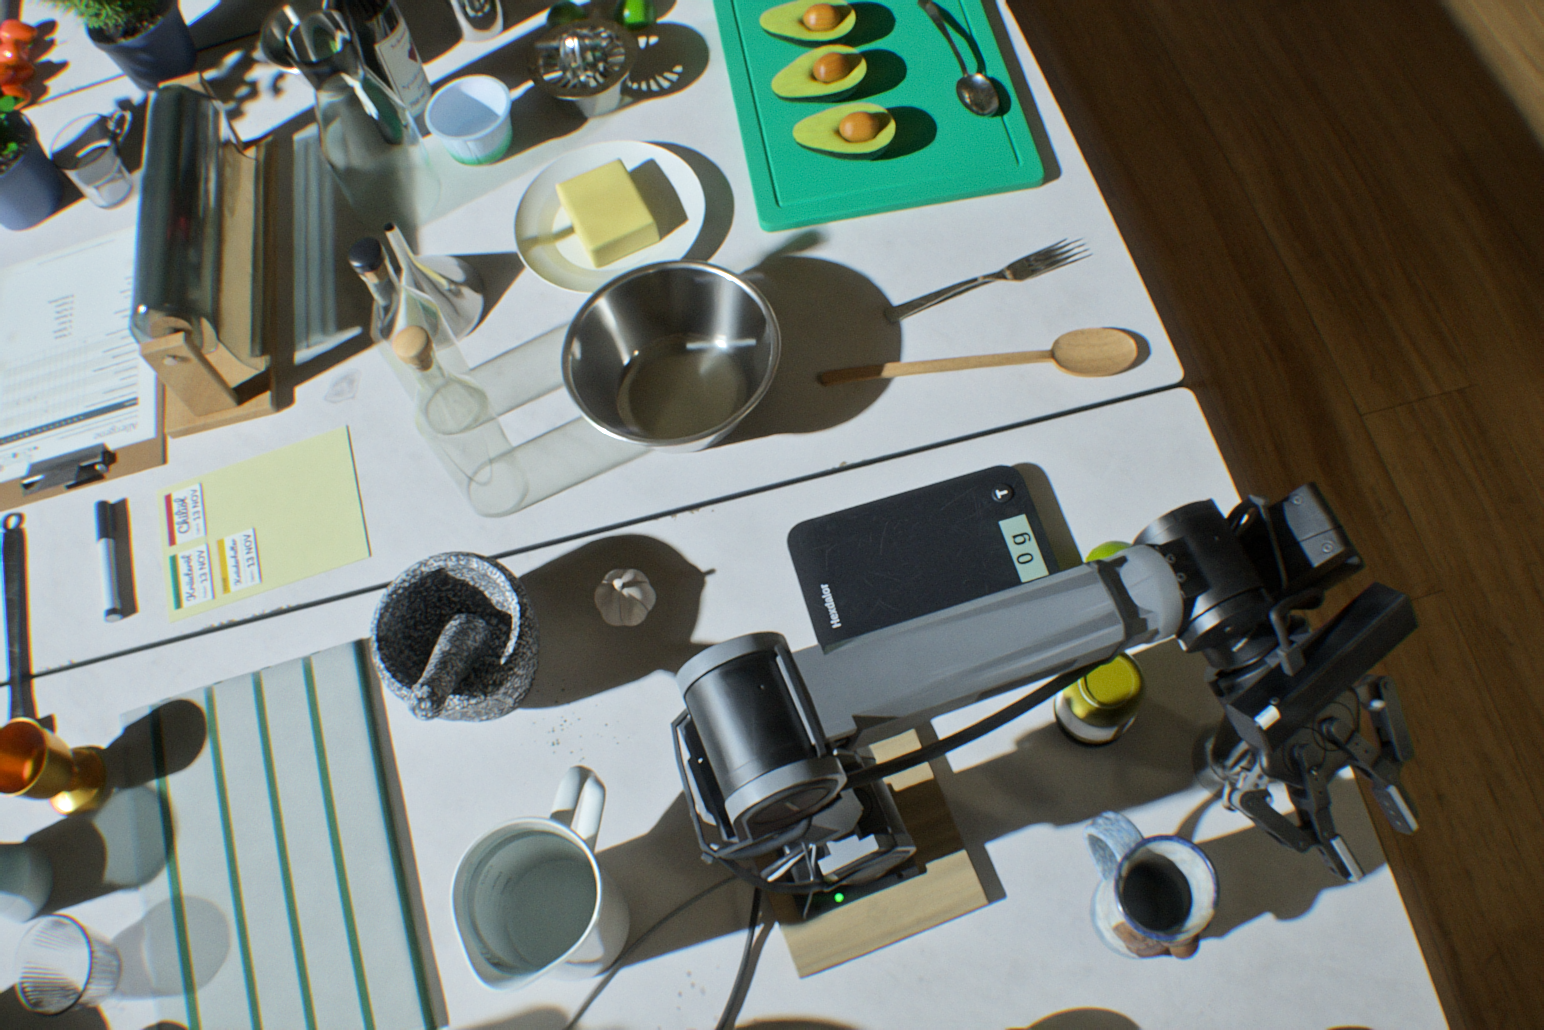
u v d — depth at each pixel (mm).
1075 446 1172
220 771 1086
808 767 612
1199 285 2114
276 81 1459
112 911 1044
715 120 1373
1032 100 1356
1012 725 1065
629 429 1211
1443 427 1969
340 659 1125
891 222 1296
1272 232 2152
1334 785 1020
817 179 1308
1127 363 1194
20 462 1249
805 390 1217
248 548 1186
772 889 755
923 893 999
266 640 1146
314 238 1346
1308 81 2299
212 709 1112
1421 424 1974
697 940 1007
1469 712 1768
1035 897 1003
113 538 1194
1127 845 888
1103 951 980
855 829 849
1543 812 1695
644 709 1094
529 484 1195
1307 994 951
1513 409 1974
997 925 995
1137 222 2178
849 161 1315
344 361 1272
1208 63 2330
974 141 1316
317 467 1220
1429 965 1622
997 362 1201
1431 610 1840
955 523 1128
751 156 1327
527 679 1056
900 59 1374
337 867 1043
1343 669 705
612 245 1268
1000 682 658
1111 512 1141
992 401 1198
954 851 1012
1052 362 1204
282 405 1255
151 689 1132
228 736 1099
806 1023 974
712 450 1197
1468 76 2287
